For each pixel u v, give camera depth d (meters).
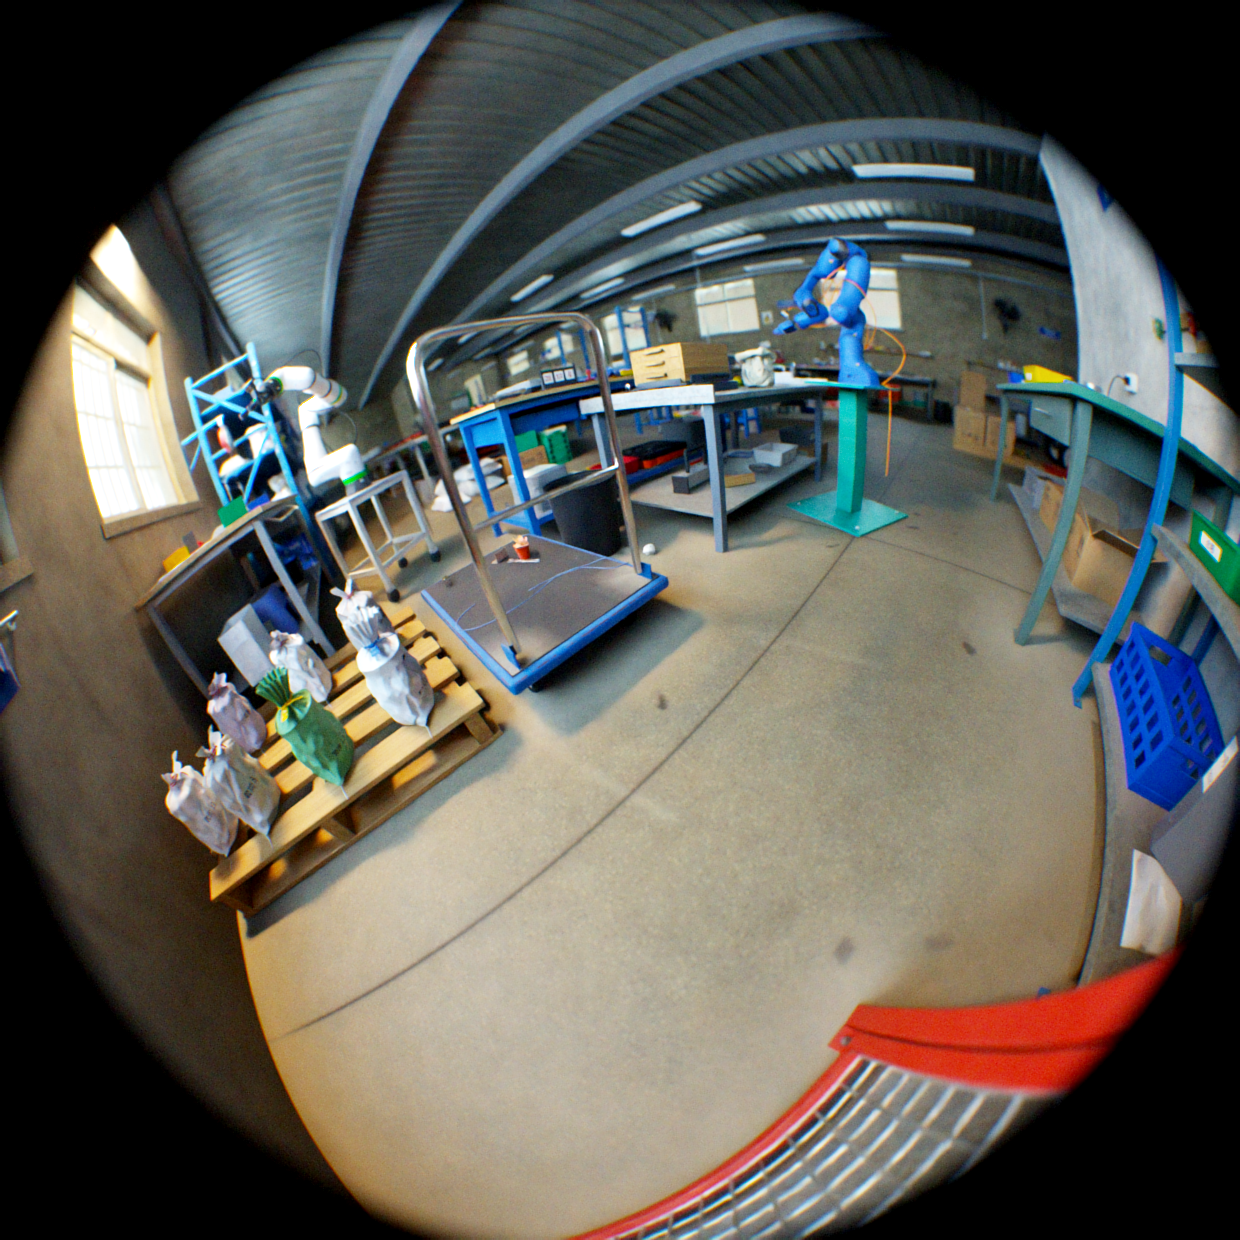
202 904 0.296
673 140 1.518
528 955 0.449
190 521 1.072
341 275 2.549
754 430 3.662
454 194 1.915
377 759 0.692
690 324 7.592
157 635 0.609
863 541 1.352
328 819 0.578
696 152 1.734
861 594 1.074
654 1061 0.279
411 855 0.618
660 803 0.672
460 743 0.850
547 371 1.447
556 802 0.707
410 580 1.853
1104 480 0.650
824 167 1.592
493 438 1.595
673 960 0.423
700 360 1.214
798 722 0.756
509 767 0.796
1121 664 0.333
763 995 0.342
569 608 0.984
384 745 0.726
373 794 0.737
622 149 1.699
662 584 1.029
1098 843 0.216
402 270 3.314
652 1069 0.267
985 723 0.588
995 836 0.391
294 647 0.807
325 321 3.297
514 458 1.495
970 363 3.699
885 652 0.855
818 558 1.296
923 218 1.933
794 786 0.637
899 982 0.277
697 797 0.667
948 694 0.689
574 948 0.458
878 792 0.571
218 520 1.509
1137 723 0.237
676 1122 0.177
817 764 0.662
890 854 0.466
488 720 0.903
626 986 0.395
